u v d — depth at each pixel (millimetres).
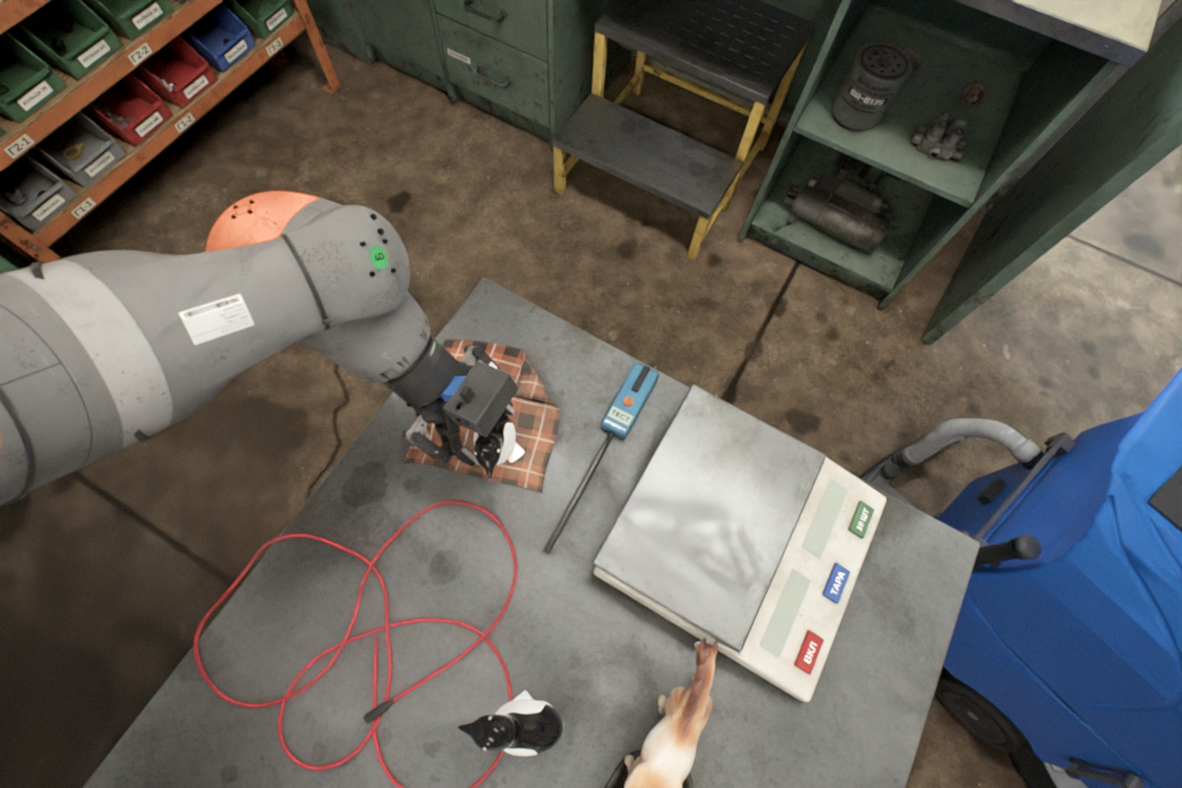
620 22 1735
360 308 513
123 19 1516
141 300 404
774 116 2057
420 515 785
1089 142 1509
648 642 737
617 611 749
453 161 2122
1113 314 1982
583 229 2029
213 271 434
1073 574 897
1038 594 971
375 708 686
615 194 2093
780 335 1899
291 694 693
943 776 1441
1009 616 1068
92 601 1514
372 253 516
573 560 771
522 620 740
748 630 685
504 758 683
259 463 1670
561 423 844
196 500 1623
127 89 1772
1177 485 826
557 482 810
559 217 2044
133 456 1663
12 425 336
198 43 1764
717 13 1768
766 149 2204
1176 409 846
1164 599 825
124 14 1521
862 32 1731
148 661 1467
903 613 762
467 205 2048
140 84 1688
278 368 1784
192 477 1647
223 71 1831
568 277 1951
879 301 1954
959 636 1243
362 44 2215
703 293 1948
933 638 752
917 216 1982
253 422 1715
